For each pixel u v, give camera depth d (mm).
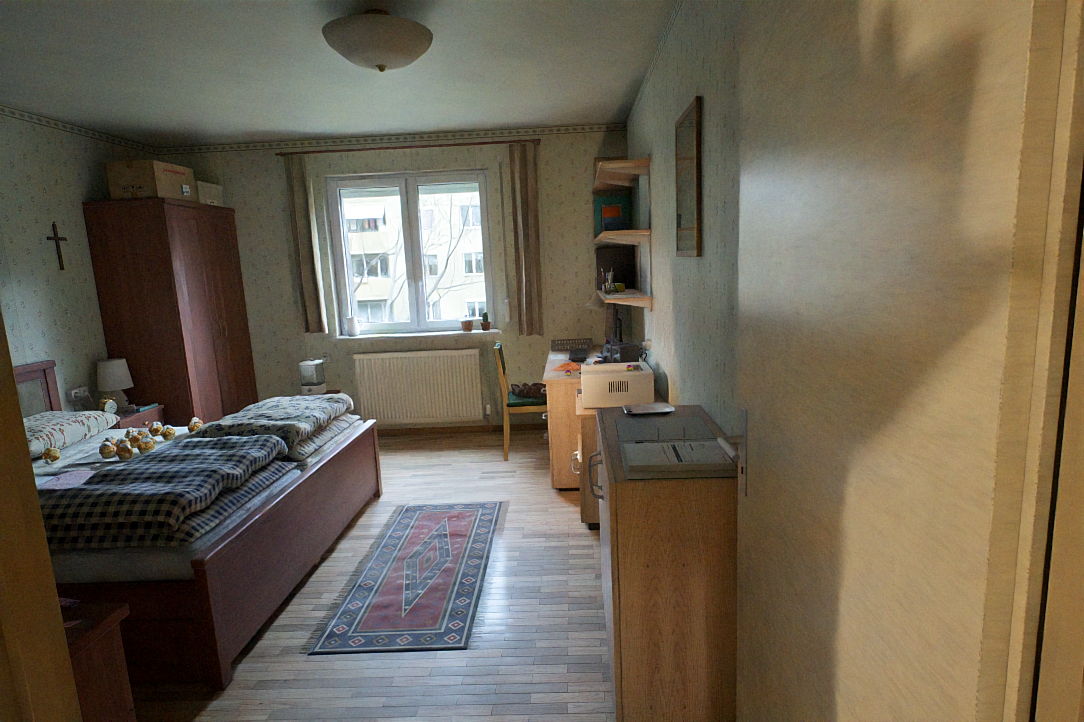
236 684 2241
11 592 505
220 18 2662
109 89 3570
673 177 2925
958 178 599
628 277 4792
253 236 5249
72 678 575
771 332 1182
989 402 567
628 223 4061
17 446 528
